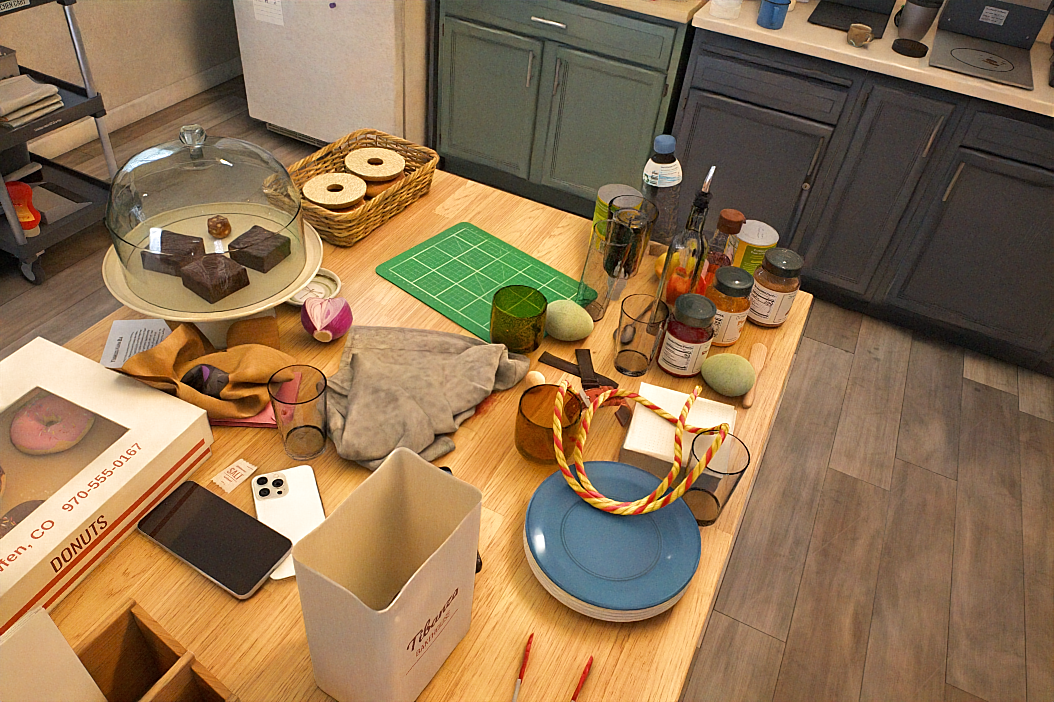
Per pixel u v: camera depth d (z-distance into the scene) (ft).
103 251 8.892
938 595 6.414
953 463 7.598
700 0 8.391
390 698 2.128
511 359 3.523
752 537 6.690
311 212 4.043
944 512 7.106
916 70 7.325
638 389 3.534
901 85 7.558
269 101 10.546
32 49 9.587
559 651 2.539
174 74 11.724
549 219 4.582
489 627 2.580
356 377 3.224
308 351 3.518
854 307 9.383
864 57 7.461
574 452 3.207
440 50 9.748
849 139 8.064
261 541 2.688
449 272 4.065
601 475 2.963
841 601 6.283
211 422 3.135
